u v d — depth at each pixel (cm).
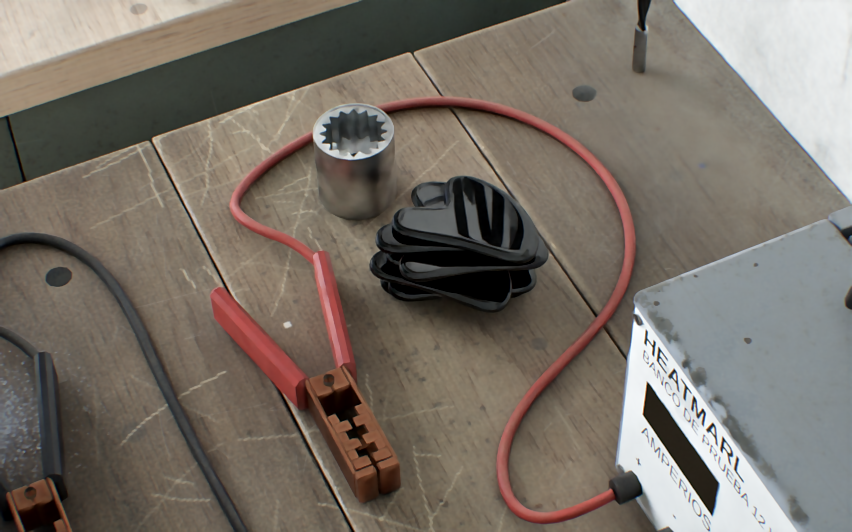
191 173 99.7
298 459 86.0
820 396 69.9
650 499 80.6
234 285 93.9
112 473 85.7
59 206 98.2
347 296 93.1
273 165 99.7
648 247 95.0
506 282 91.2
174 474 85.6
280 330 91.7
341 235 96.2
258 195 98.4
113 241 96.3
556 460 85.6
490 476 85.1
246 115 102.9
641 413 77.8
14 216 97.8
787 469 67.5
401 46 120.3
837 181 97.7
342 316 89.3
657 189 98.0
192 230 96.7
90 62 108.4
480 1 120.6
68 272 94.7
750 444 68.4
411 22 119.1
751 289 73.8
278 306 92.8
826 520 65.8
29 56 107.1
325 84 104.6
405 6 117.7
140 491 84.9
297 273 94.3
